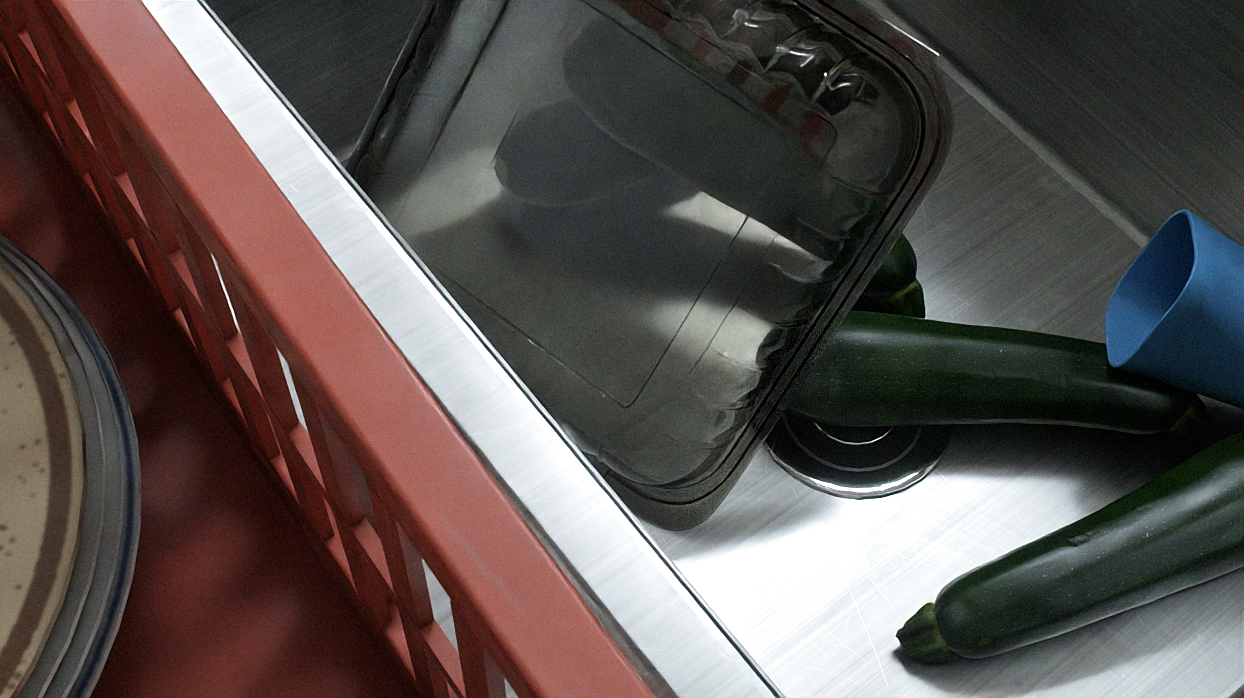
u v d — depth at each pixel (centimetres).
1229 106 66.0
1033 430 68.5
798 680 62.2
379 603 31.6
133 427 35.9
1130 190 73.4
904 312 69.9
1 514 32.9
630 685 18.8
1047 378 65.2
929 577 64.7
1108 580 60.6
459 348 40.4
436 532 19.7
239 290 25.0
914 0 79.4
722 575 64.5
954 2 77.0
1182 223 65.9
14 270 36.8
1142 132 70.9
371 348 21.1
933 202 74.9
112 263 40.3
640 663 36.1
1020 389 65.2
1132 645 63.4
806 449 67.7
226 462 37.4
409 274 41.6
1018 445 68.1
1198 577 62.1
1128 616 64.1
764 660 62.6
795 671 62.4
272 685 34.6
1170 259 67.2
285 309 21.4
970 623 60.5
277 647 35.1
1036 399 65.4
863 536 65.6
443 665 26.8
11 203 41.2
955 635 60.8
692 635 36.5
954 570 64.9
